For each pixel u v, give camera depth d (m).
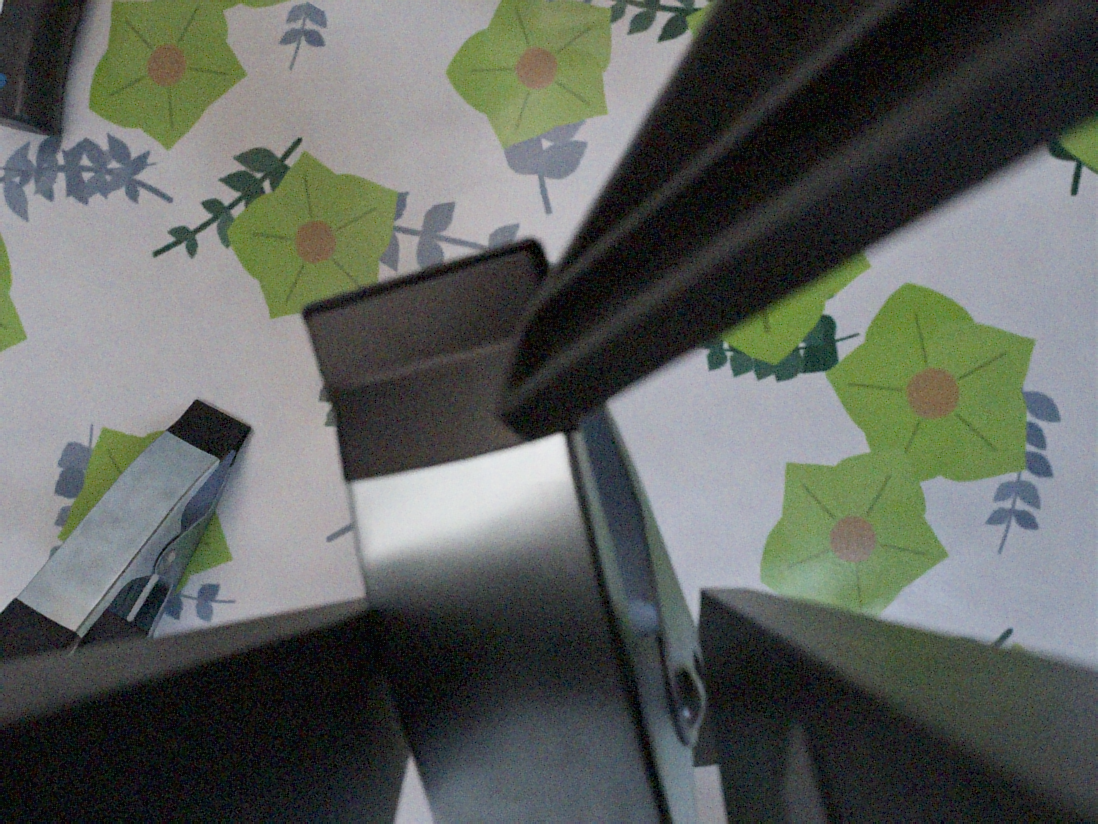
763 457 0.335
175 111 0.360
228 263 0.358
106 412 0.363
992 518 0.326
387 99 0.351
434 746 0.089
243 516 0.356
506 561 0.084
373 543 0.088
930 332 0.329
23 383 0.367
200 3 0.360
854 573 0.331
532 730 0.085
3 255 0.368
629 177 0.065
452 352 0.087
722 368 0.337
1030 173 0.325
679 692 0.103
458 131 0.348
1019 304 0.325
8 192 0.368
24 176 0.367
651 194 0.066
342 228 0.353
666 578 0.116
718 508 0.336
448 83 0.349
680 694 0.104
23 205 0.367
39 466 0.366
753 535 0.335
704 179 0.052
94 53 0.365
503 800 0.088
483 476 0.085
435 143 0.349
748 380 0.336
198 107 0.359
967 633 0.326
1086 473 0.322
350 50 0.353
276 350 0.355
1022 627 0.324
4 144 0.369
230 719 0.054
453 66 0.348
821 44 0.058
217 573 0.357
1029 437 0.325
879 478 0.330
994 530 0.326
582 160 0.343
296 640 0.066
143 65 0.362
